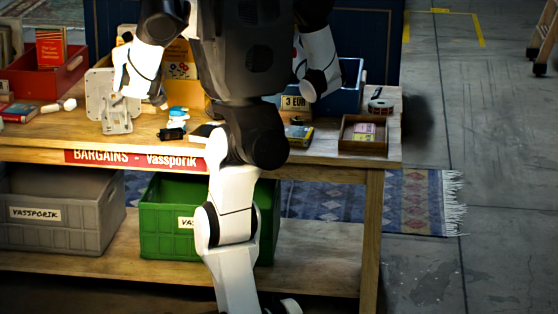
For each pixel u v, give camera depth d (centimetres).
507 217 444.7
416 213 446.4
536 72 649.9
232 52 250.7
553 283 387.2
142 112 343.9
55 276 386.0
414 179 483.6
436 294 377.8
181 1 261.0
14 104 341.8
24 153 329.0
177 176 381.9
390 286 383.2
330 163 308.6
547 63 685.2
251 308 295.4
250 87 257.1
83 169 384.5
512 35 757.5
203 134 318.4
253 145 253.6
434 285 384.4
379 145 311.4
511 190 473.8
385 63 529.1
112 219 370.5
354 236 380.1
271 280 346.2
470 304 371.0
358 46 527.4
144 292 375.6
